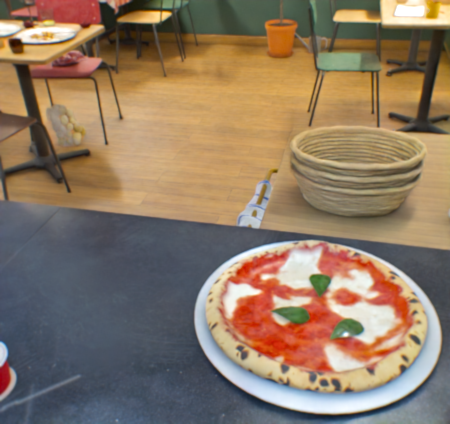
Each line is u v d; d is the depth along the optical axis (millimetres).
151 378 643
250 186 2924
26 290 788
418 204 1016
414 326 666
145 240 893
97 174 3077
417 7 3232
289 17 5258
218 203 2772
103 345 690
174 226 928
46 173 3096
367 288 759
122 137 3529
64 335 708
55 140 3498
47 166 3069
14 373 652
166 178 3022
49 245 886
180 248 871
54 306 757
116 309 748
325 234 934
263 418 593
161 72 4747
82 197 2850
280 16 4984
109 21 5697
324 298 743
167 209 2729
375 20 4344
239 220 1185
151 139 3495
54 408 611
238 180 2987
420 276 800
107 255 859
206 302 724
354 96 4123
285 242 867
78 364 665
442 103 3942
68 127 3374
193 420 592
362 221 968
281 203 1028
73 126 3408
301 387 608
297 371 616
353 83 4388
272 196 1052
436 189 1064
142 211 2716
